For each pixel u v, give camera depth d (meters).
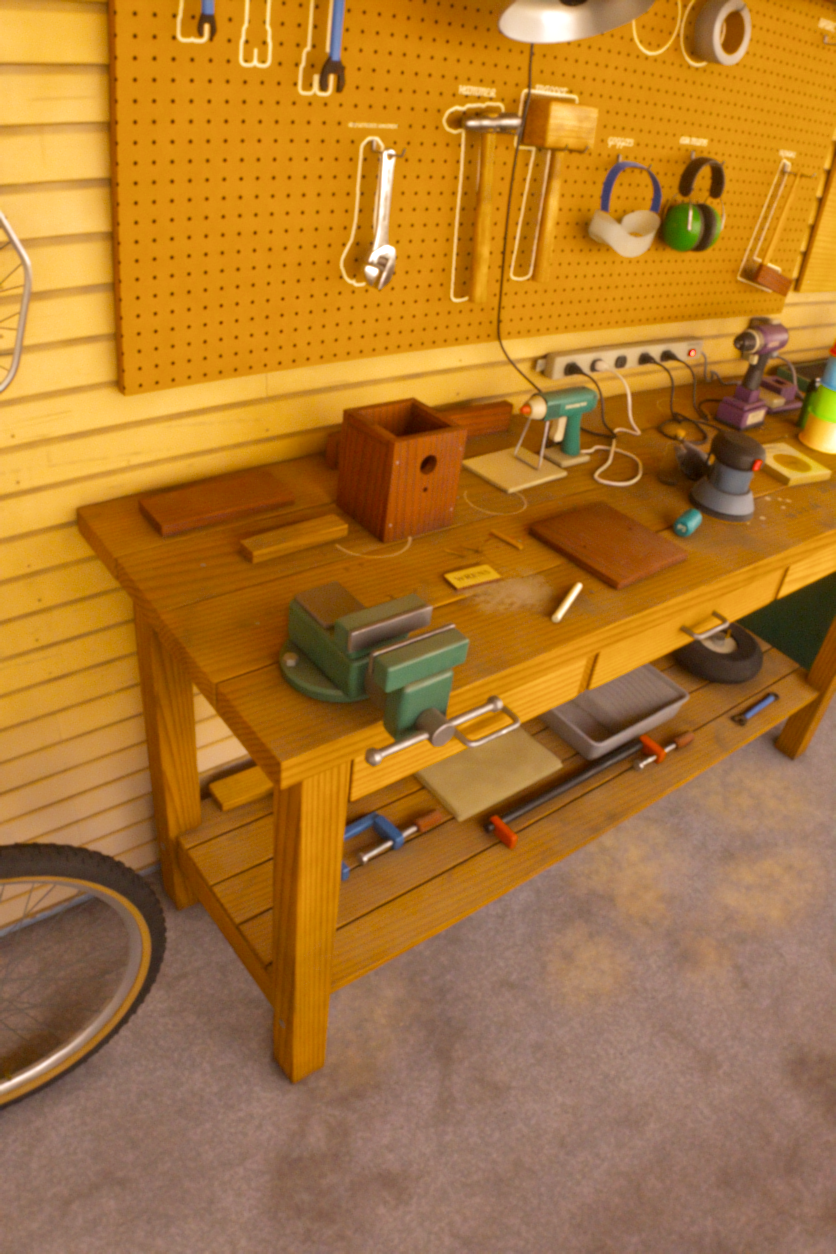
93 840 1.691
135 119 1.002
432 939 1.802
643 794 1.877
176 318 1.191
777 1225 1.369
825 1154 1.480
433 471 1.273
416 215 1.336
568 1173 1.426
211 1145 1.395
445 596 1.201
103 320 1.154
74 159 1.010
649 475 1.606
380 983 1.703
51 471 1.229
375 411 1.294
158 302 1.161
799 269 2.130
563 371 1.737
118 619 1.444
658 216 1.668
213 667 1.024
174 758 1.527
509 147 1.366
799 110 1.748
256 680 1.016
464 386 1.649
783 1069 1.621
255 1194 1.338
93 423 1.229
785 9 1.554
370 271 1.281
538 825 1.772
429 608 0.947
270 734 0.947
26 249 1.040
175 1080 1.481
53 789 1.551
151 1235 1.259
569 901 1.920
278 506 1.340
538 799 1.795
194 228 1.132
